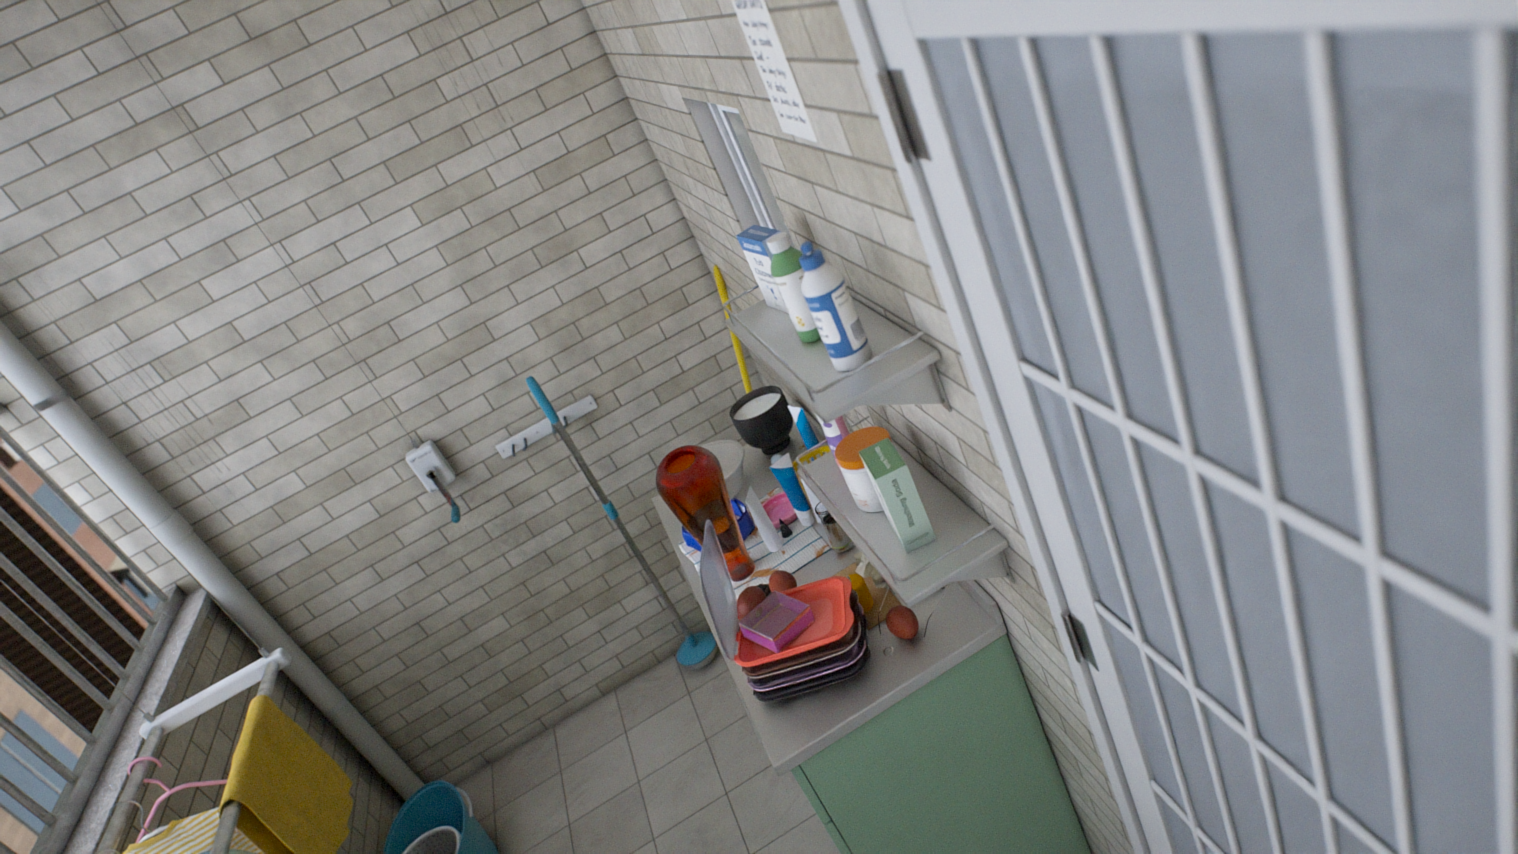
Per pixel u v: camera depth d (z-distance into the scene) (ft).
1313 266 1.911
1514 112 1.381
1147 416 2.874
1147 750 4.601
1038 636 5.149
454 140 8.481
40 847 6.056
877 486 4.786
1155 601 3.555
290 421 8.832
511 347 9.317
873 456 4.888
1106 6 2.032
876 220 4.073
